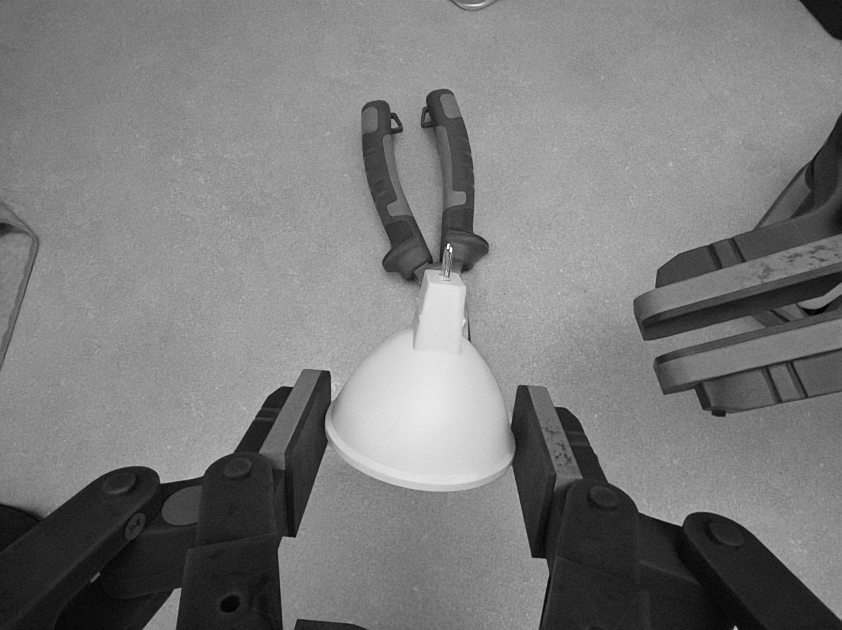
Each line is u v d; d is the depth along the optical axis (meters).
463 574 0.241
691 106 0.324
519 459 0.120
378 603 0.239
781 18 0.343
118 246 0.320
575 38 0.351
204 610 0.059
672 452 0.252
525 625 0.231
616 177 0.310
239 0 0.390
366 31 0.369
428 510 0.252
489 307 0.287
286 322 0.293
